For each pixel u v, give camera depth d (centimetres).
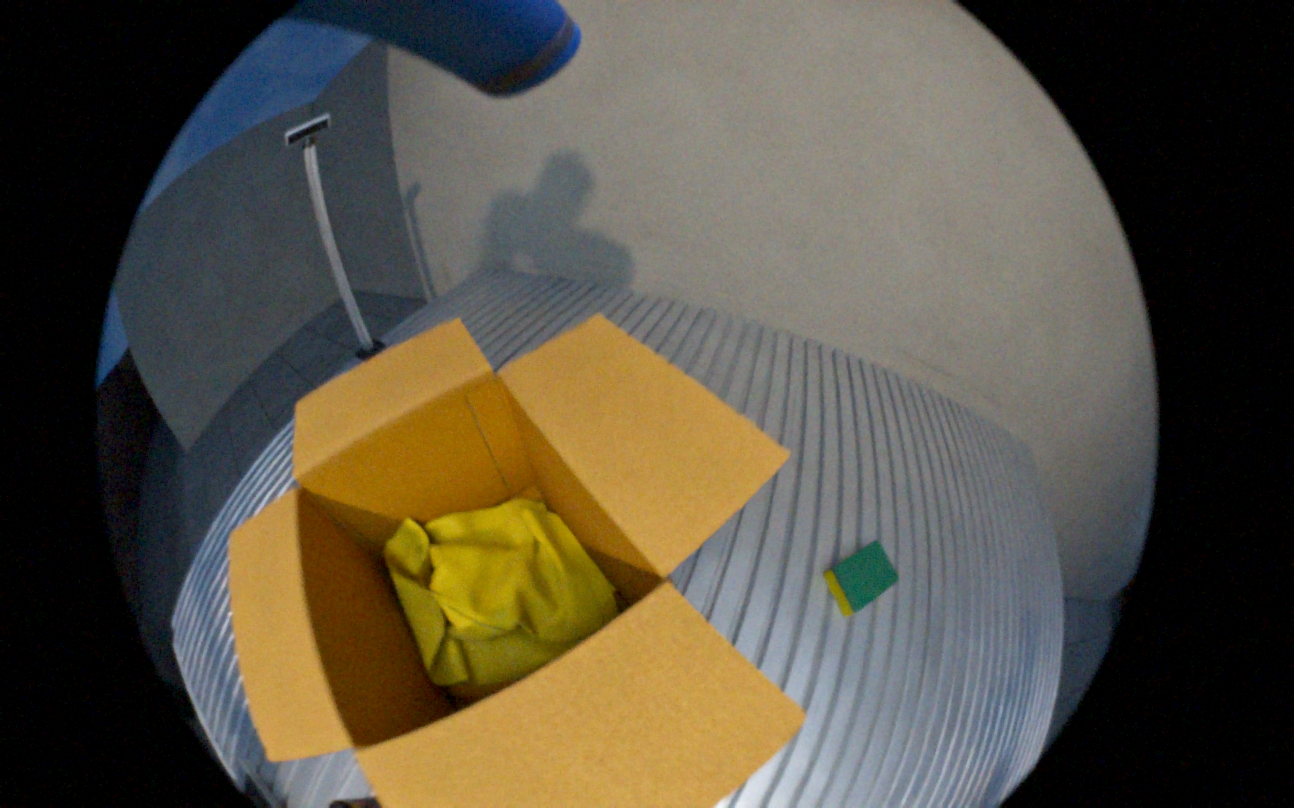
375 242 223.9
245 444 132.9
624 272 75.4
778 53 28.0
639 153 53.7
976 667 16.4
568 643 24.6
